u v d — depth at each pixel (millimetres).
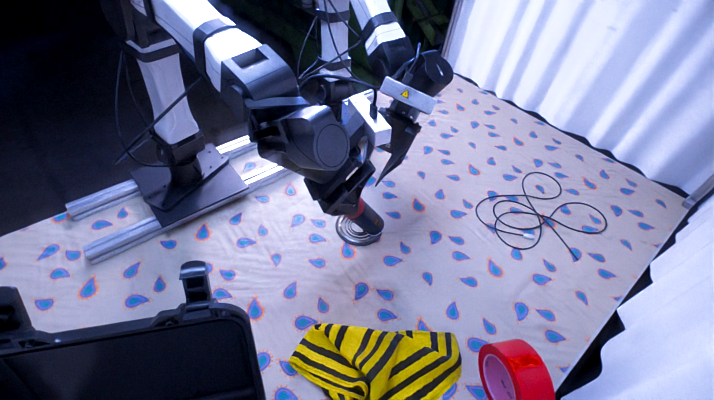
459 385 586
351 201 562
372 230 680
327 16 730
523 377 496
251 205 822
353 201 564
